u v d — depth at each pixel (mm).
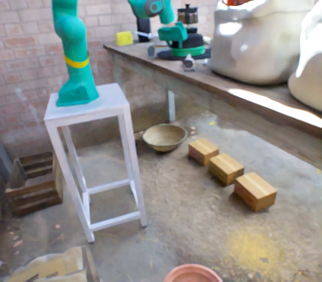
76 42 1004
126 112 1129
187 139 2503
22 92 2036
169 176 1995
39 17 1867
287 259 1291
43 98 2134
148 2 1136
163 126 2544
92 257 1285
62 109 1113
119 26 2171
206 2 2459
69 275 953
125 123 1154
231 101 817
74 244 1480
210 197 1746
